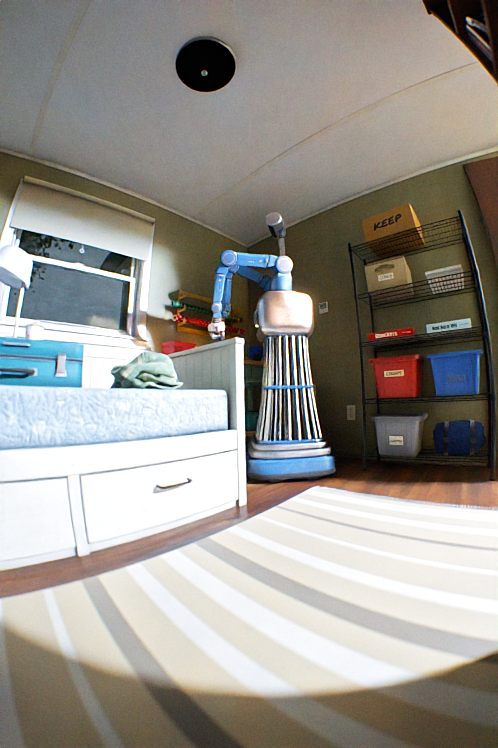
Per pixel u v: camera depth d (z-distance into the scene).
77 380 0.808
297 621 0.438
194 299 2.310
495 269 1.294
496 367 1.304
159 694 0.251
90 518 0.679
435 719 0.164
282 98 1.140
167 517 0.871
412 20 0.562
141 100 1.077
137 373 1.006
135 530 0.777
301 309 1.587
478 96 0.853
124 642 0.353
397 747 0.140
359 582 0.547
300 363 1.598
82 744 0.135
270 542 0.797
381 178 1.754
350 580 0.561
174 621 0.433
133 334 1.934
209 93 1.094
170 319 2.121
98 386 1.598
